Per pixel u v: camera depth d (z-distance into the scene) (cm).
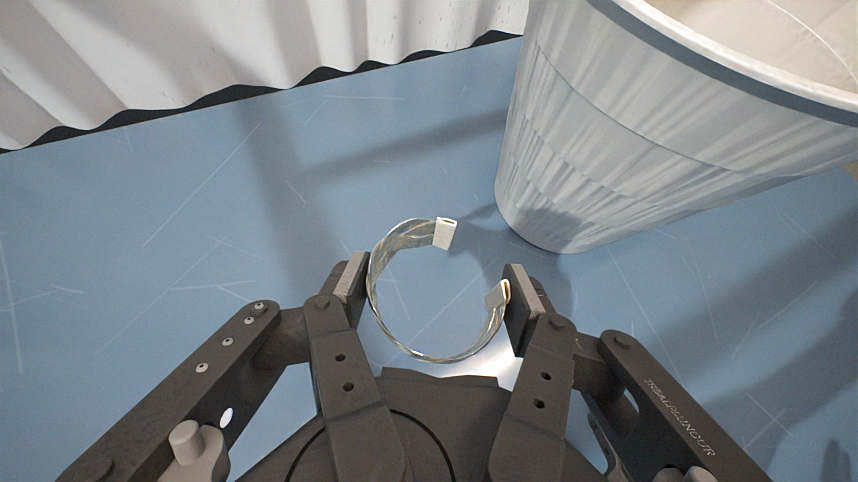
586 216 28.9
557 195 28.8
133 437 6.3
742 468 6.6
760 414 33.9
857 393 36.0
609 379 9.8
